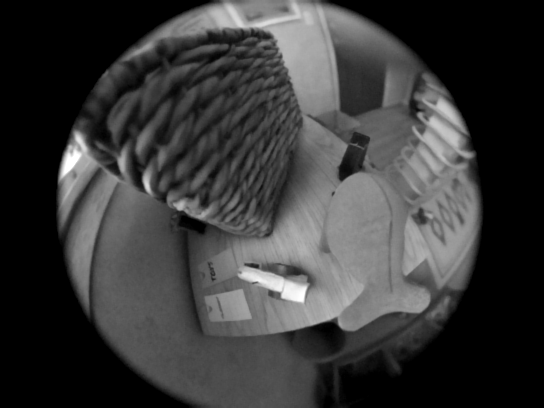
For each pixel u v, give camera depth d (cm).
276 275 14.9
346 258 10.1
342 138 89.4
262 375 19.5
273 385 17.9
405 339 25.2
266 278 14.8
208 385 8.6
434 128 14.1
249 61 8.9
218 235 26.4
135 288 12.5
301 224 20.6
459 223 32.1
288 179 25.2
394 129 90.4
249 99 11.4
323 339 47.7
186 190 8.5
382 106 104.7
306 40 43.4
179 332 14.6
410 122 82.6
